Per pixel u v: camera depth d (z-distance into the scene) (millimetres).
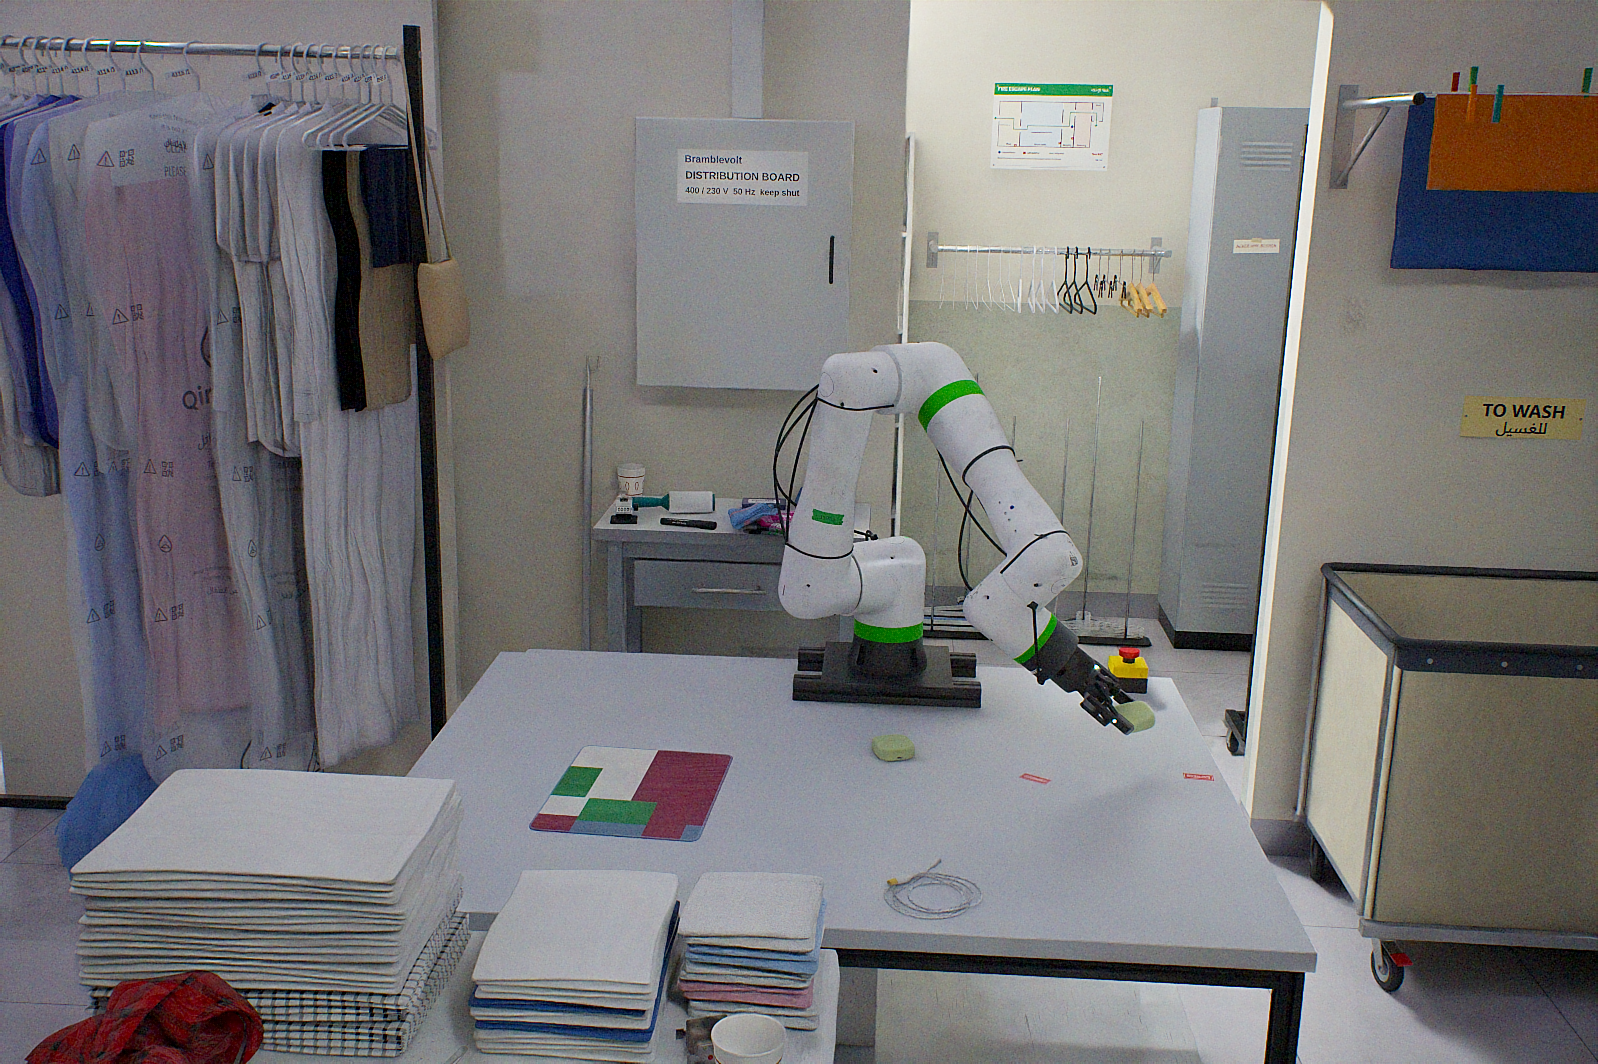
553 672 3079
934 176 5628
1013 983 2924
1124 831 2421
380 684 3621
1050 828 2425
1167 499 5817
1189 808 2511
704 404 3804
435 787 1748
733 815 2446
